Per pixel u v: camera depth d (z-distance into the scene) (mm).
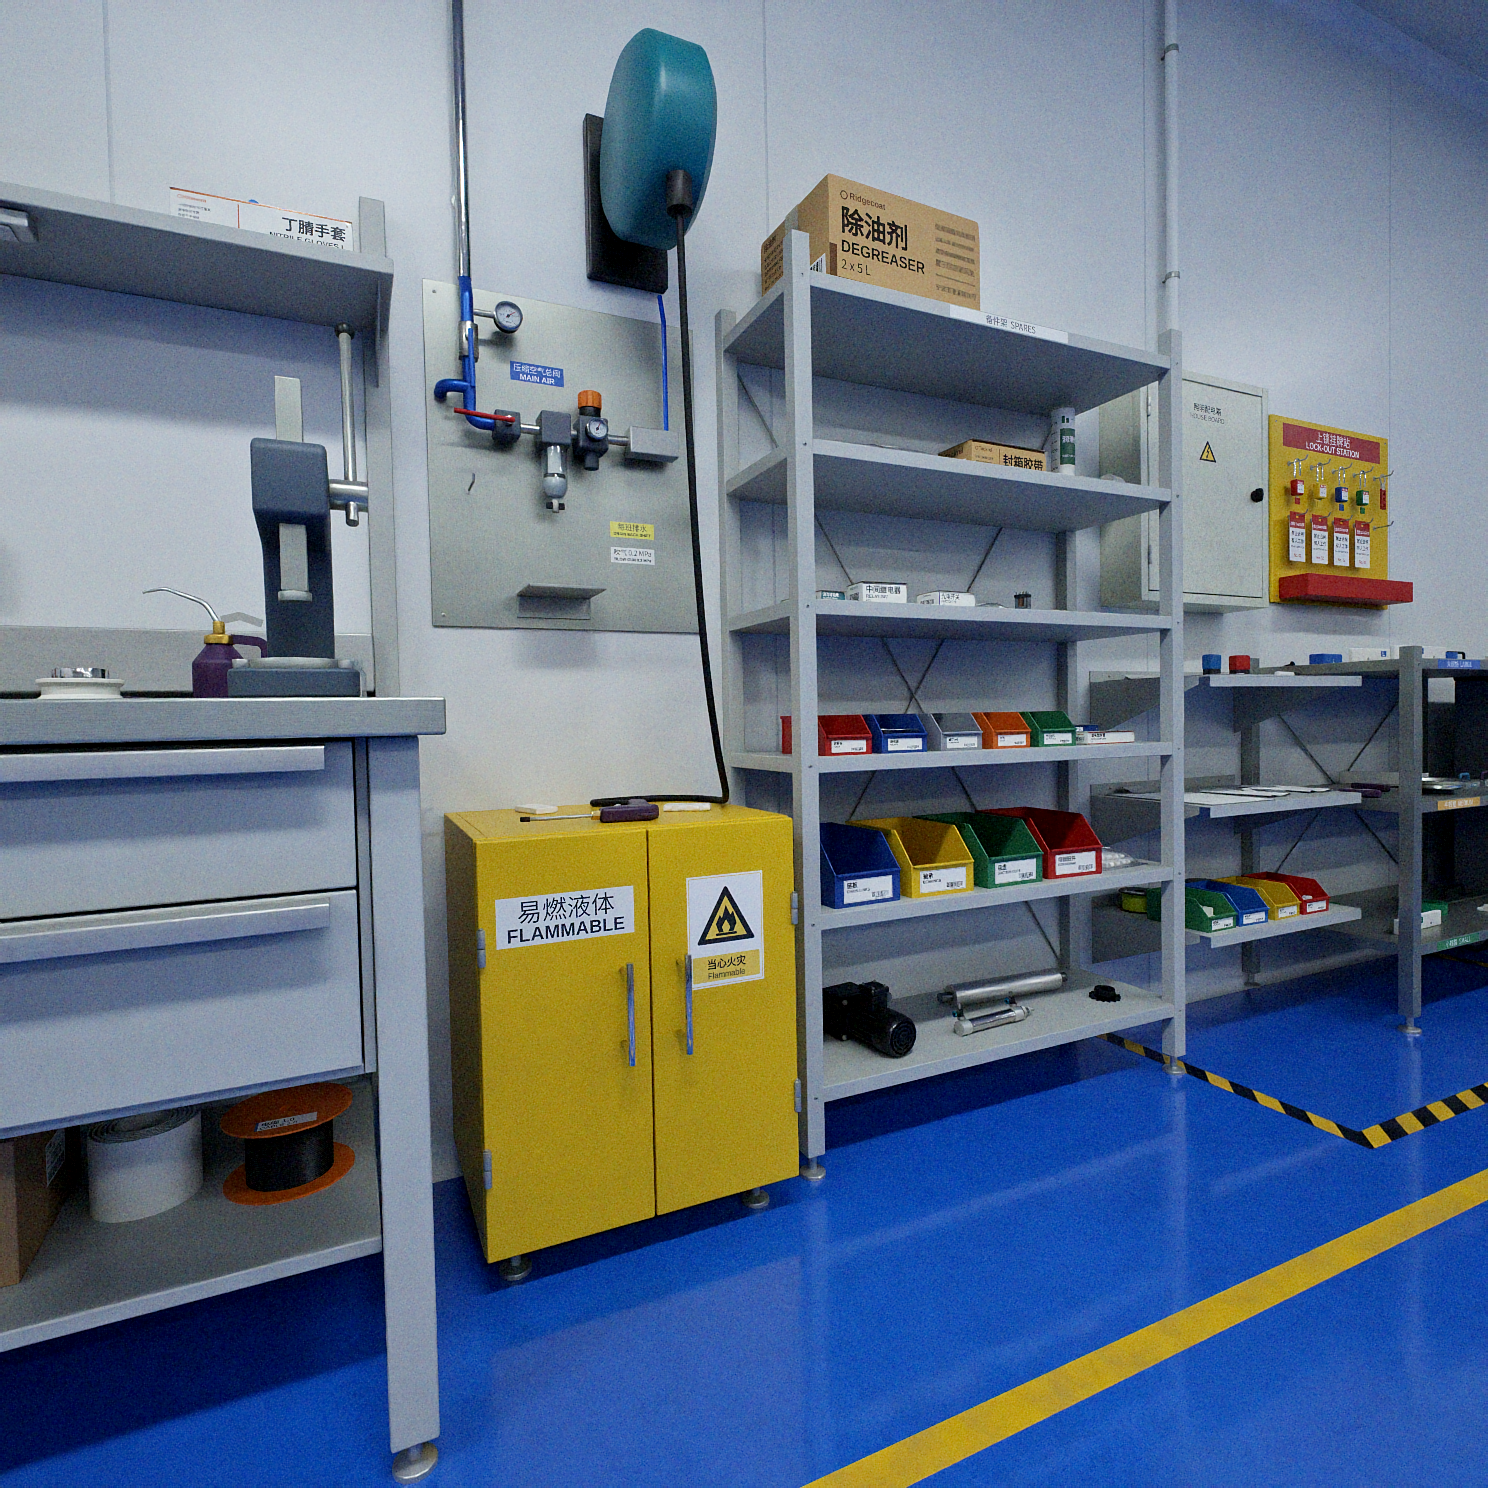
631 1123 1267
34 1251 982
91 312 1291
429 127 1512
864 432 1916
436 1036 1544
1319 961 2672
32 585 1266
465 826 1328
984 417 2063
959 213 2020
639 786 1702
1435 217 2884
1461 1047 2022
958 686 2043
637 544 1685
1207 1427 964
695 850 1304
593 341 1640
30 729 733
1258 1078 1874
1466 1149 1557
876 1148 1603
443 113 1522
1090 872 1820
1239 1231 1326
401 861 896
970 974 2074
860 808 1928
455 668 1547
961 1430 966
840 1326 1136
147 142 1335
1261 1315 1141
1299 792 2209
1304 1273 1222
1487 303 3035
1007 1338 1108
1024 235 2107
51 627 1247
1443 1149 1559
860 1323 1141
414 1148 906
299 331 1411
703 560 1753
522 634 1597
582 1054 1233
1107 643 2254
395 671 1465
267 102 1404
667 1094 1291
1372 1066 1925
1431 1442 939
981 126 2044
